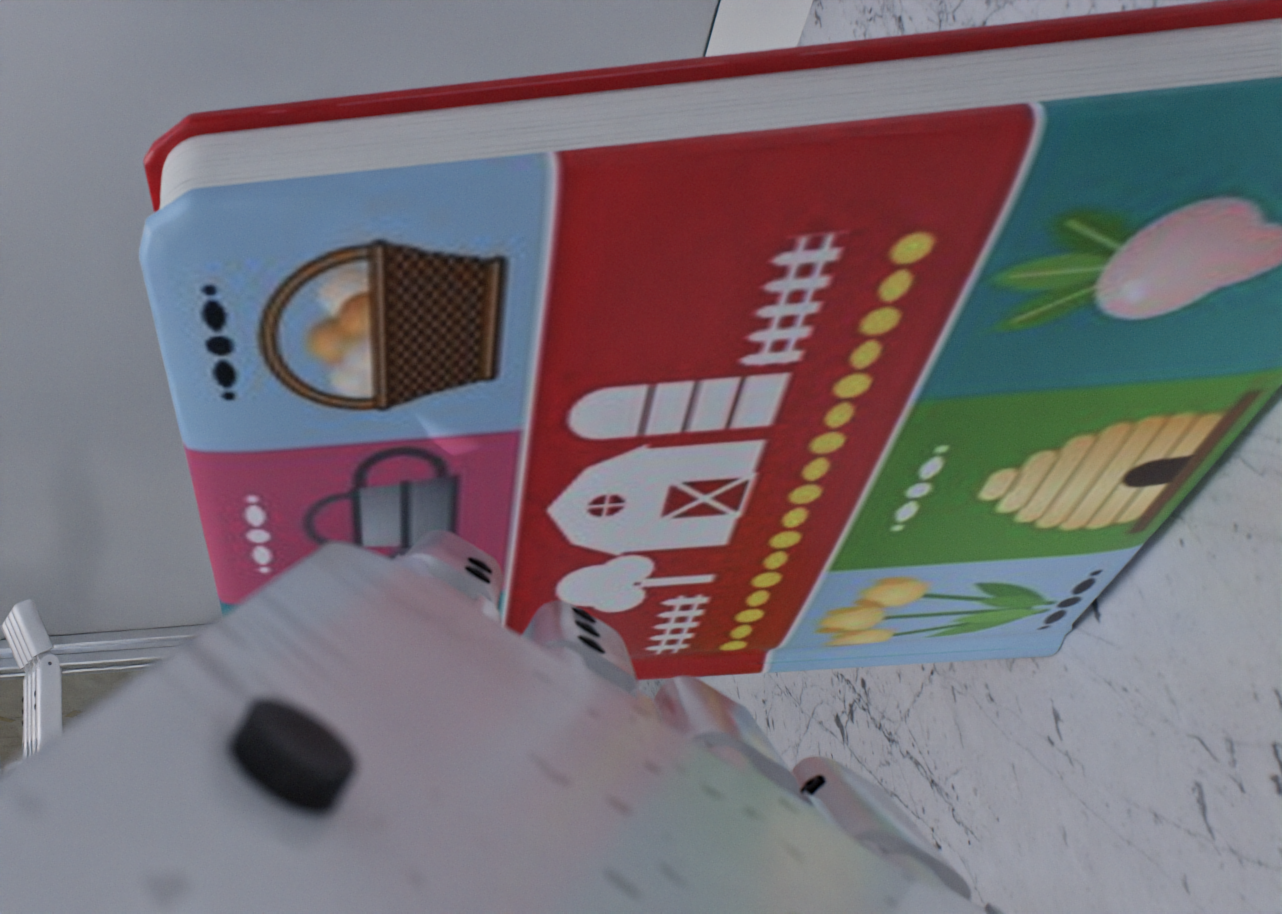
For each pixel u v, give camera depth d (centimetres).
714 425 19.9
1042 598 24.3
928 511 21.8
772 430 20.0
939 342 18.3
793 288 17.5
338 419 19.8
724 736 12.6
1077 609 24.9
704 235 16.7
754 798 6.4
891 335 18.2
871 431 20.0
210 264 17.1
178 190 17.4
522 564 23.2
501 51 46.7
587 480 21.1
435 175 16.2
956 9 28.3
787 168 15.9
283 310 17.8
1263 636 20.5
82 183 52.6
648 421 19.8
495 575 14.9
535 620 15.2
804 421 19.8
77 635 99.9
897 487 21.2
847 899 5.5
